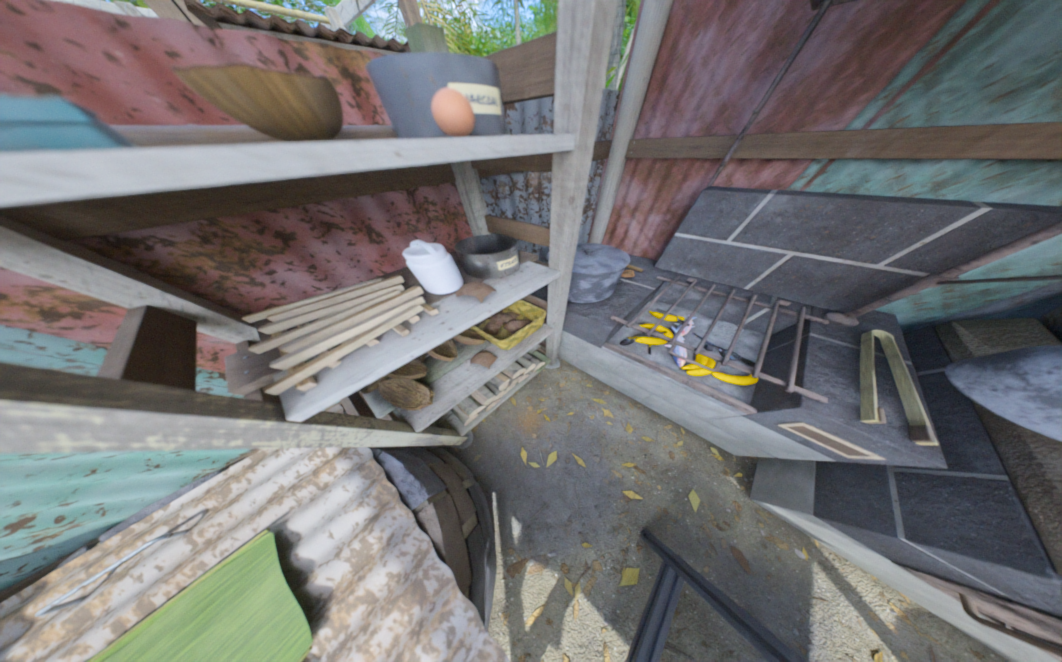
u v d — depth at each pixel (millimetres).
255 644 345
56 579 429
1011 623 414
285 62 306
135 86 253
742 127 692
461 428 890
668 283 996
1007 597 386
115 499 493
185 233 336
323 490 522
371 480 536
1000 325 591
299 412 283
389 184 461
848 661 527
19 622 387
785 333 809
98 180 112
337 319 400
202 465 576
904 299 759
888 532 461
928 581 475
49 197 107
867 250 624
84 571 428
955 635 548
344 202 445
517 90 340
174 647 346
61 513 447
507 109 552
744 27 572
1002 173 518
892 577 567
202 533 468
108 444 175
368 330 360
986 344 569
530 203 813
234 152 133
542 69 302
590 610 599
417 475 561
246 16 772
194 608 376
